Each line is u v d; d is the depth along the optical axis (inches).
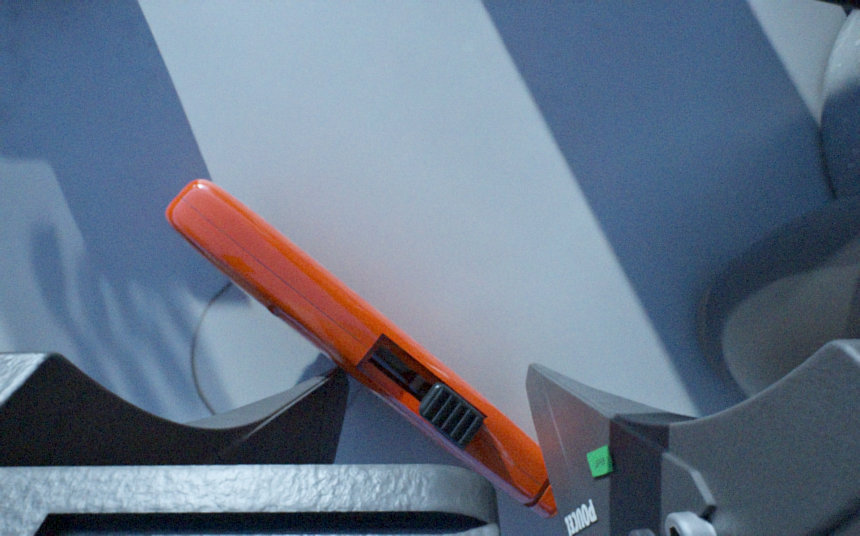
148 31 6.69
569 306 6.36
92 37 6.67
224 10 6.74
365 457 6.10
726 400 6.25
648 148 6.62
